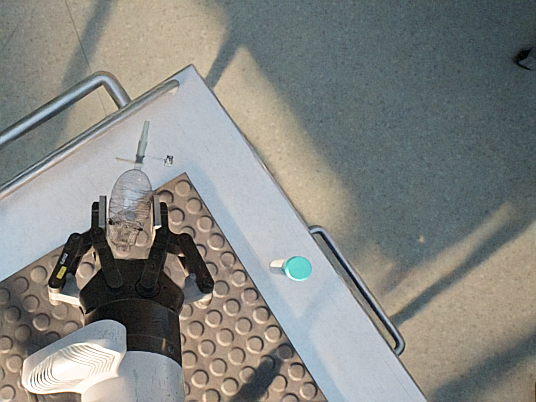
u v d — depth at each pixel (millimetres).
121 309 557
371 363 757
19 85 1713
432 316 1646
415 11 1730
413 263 1660
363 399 753
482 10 1730
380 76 1712
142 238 770
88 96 1709
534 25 1725
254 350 756
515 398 1625
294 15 1731
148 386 516
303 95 1708
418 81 1710
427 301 1650
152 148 785
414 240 1667
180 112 789
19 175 782
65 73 1716
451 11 1730
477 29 1724
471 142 1693
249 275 765
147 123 659
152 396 513
